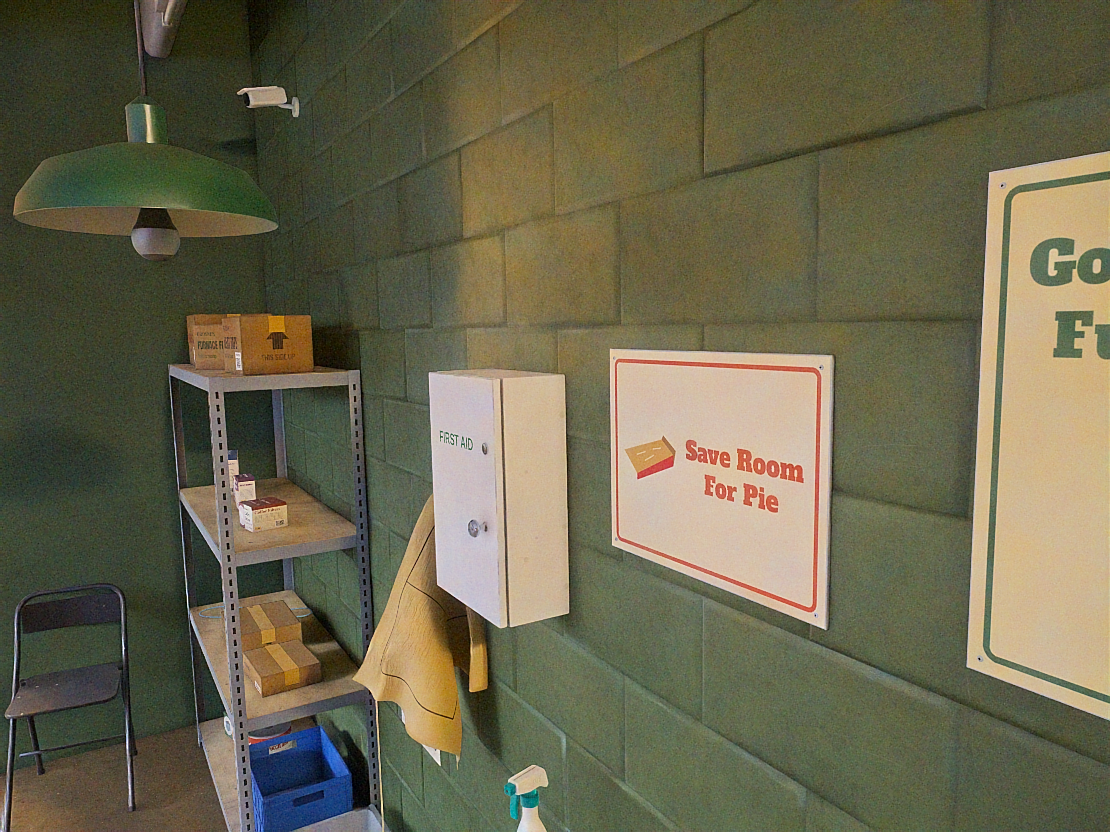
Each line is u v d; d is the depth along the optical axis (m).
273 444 3.779
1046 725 0.763
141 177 0.933
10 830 2.951
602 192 1.322
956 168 0.795
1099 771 0.726
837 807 1.000
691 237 1.142
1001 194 0.753
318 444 3.084
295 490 3.312
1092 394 0.699
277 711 2.511
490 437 1.417
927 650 0.867
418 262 2.045
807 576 0.998
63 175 0.929
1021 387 0.751
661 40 1.164
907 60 0.831
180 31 3.415
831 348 0.945
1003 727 0.803
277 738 2.958
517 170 1.563
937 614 0.853
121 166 0.934
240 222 1.210
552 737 1.627
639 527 1.297
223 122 3.535
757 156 1.021
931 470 0.846
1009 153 0.750
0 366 3.200
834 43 0.907
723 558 1.129
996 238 0.760
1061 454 0.725
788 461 1.009
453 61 1.771
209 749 3.303
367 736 2.670
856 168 0.895
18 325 3.218
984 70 0.766
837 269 0.929
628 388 1.292
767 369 1.027
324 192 2.730
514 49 1.534
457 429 1.540
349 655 2.940
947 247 0.810
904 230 0.850
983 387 0.783
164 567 3.584
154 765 3.374
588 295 1.382
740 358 1.068
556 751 1.617
